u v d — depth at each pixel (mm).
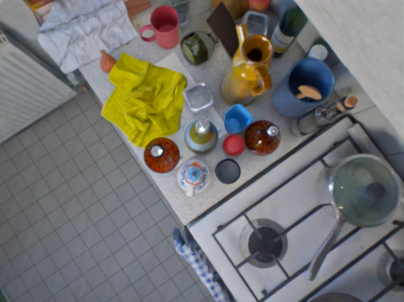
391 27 216
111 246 1671
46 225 1682
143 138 799
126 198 1705
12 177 1716
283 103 776
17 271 1650
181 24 875
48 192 1706
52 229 1680
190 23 885
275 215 824
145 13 887
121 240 1675
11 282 1642
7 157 1729
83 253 1665
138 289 1643
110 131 1753
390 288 762
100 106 1771
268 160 835
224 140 787
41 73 1308
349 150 848
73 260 1660
